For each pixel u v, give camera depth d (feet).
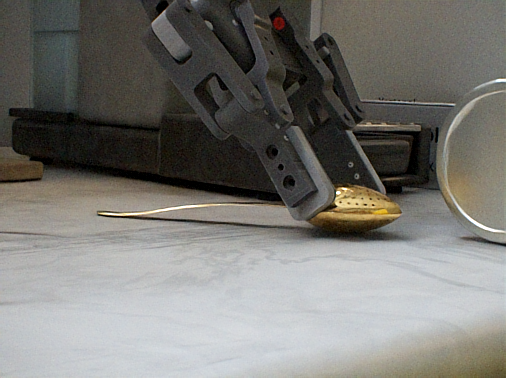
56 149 2.318
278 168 1.369
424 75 2.714
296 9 2.268
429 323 0.898
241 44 1.429
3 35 2.642
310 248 1.295
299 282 1.060
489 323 0.941
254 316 0.892
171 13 1.336
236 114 1.340
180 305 0.925
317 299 0.976
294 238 1.379
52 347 0.760
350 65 2.933
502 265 1.221
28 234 1.309
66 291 0.967
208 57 1.331
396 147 1.931
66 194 1.814
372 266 1.177
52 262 1.121
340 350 0.801
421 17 2.719
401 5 2.775
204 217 1.566
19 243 1.243
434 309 0.952
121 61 2.111
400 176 2.036
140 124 2.085
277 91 1.404
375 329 0.861
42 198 1.736
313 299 0.976
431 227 1.553
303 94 1.537
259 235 1.394
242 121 1.348
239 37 1.430
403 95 2.774
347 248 1.308
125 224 1.451
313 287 1.036
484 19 2.568
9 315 0.859
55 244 1.247
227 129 1.356
